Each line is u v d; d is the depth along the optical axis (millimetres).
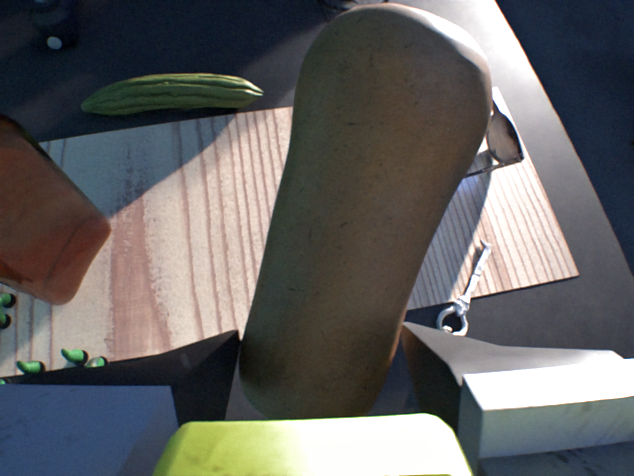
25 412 68
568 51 1785
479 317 363
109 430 64
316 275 108
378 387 119
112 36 469
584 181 427
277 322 114
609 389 66
